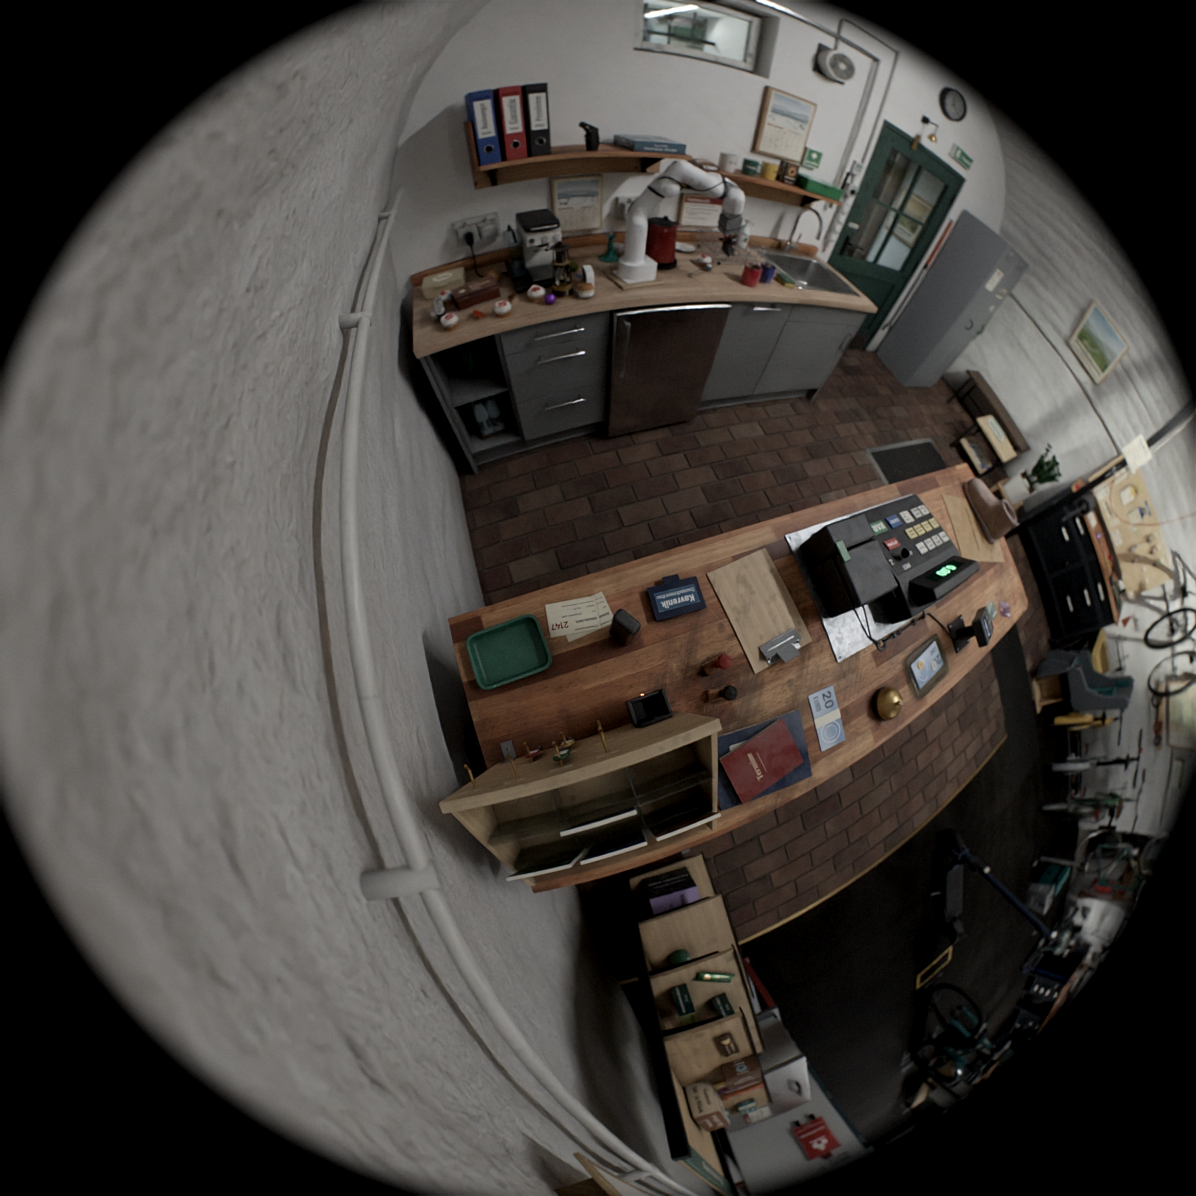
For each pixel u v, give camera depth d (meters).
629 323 1.212
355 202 0.335
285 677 0.196
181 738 0.078
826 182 0.862
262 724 0.150
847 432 2.080
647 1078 0.643
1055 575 1.483
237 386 0.143
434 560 1.176
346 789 0.259
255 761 0.132
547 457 1.980
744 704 0.699
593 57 0.355
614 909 1.320
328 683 0.296
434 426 1.638
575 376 1.505
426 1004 0.156
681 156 0.735
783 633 0.734
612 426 1.872
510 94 0.414
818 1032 0.896
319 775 0.201
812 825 1.410
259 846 0.105
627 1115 0.290
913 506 0.792
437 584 1.116
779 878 1.335
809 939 1.195
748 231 1.238
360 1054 0.053
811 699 0.696
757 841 1.404
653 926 0.905
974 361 1.966
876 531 0.752
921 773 1.440
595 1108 0.237
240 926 0.055
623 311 1.195
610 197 1.072
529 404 1.586
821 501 1.912
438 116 0.503
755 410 2.098
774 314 1.348
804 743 0.651
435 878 0.208
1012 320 1.251
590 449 1.995
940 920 1.077
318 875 0.140
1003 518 0.725
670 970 0.638
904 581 0.686
